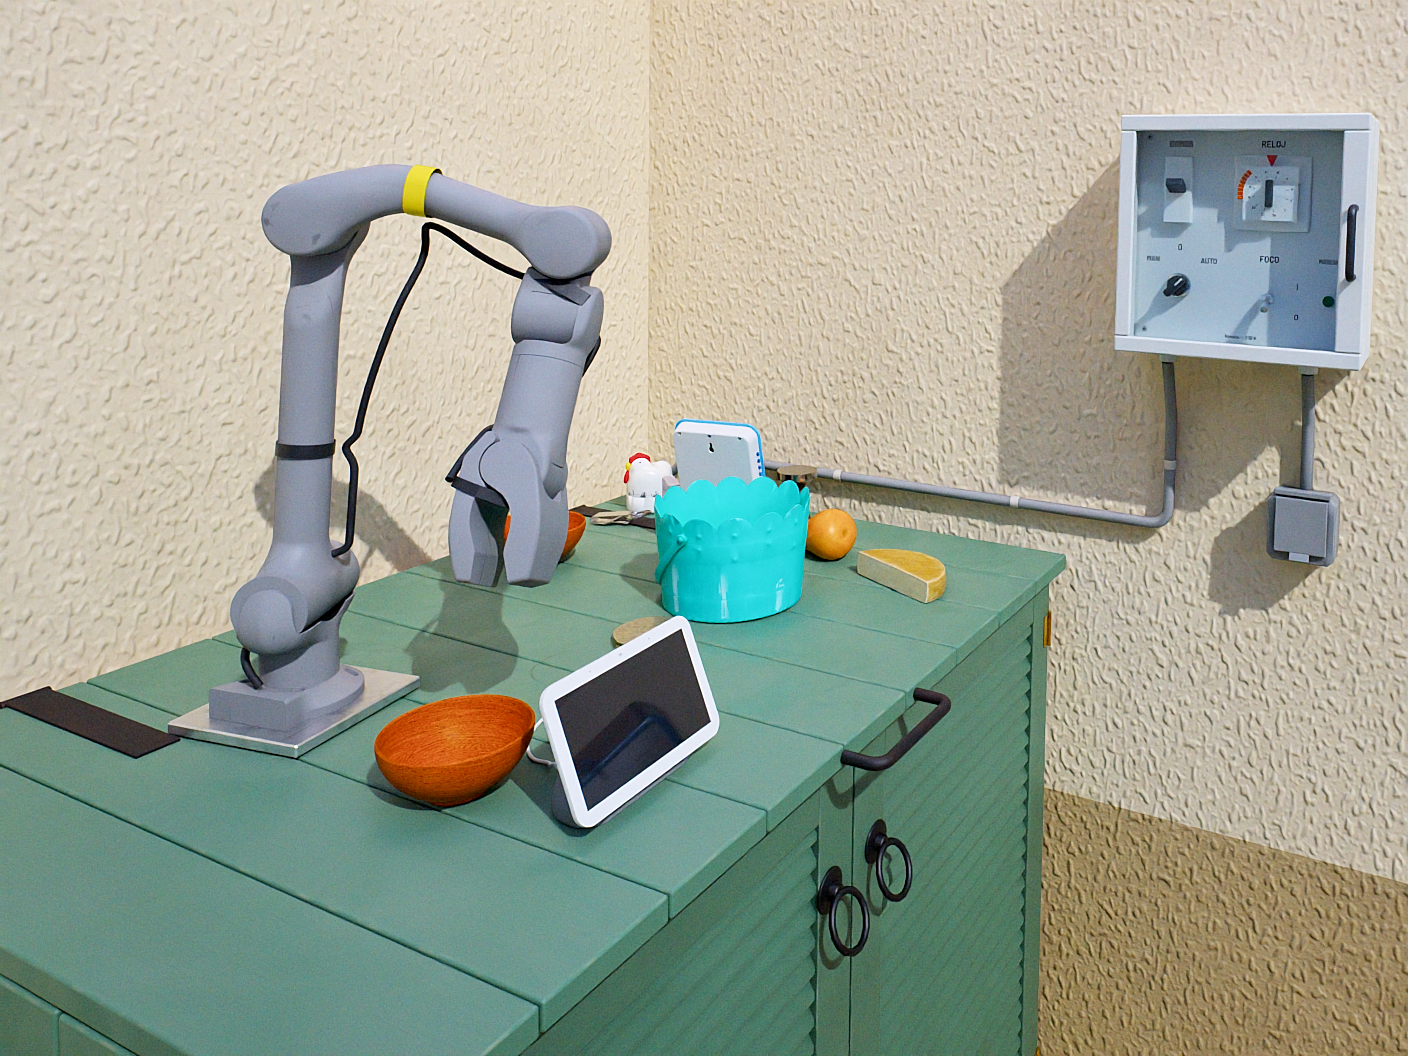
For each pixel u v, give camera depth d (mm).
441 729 940
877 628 1255
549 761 940
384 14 1394
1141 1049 1550
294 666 998
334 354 1011
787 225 1738
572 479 1723
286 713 965
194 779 911
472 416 1545
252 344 1261
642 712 912
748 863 916
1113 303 1518
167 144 1170
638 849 829
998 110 1577
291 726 971
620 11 1773
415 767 840
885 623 1270
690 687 968
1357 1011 1423
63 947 711
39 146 1066
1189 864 1509
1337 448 1402
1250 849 1472
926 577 1346
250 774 920
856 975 1094
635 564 1447
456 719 948
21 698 1037
